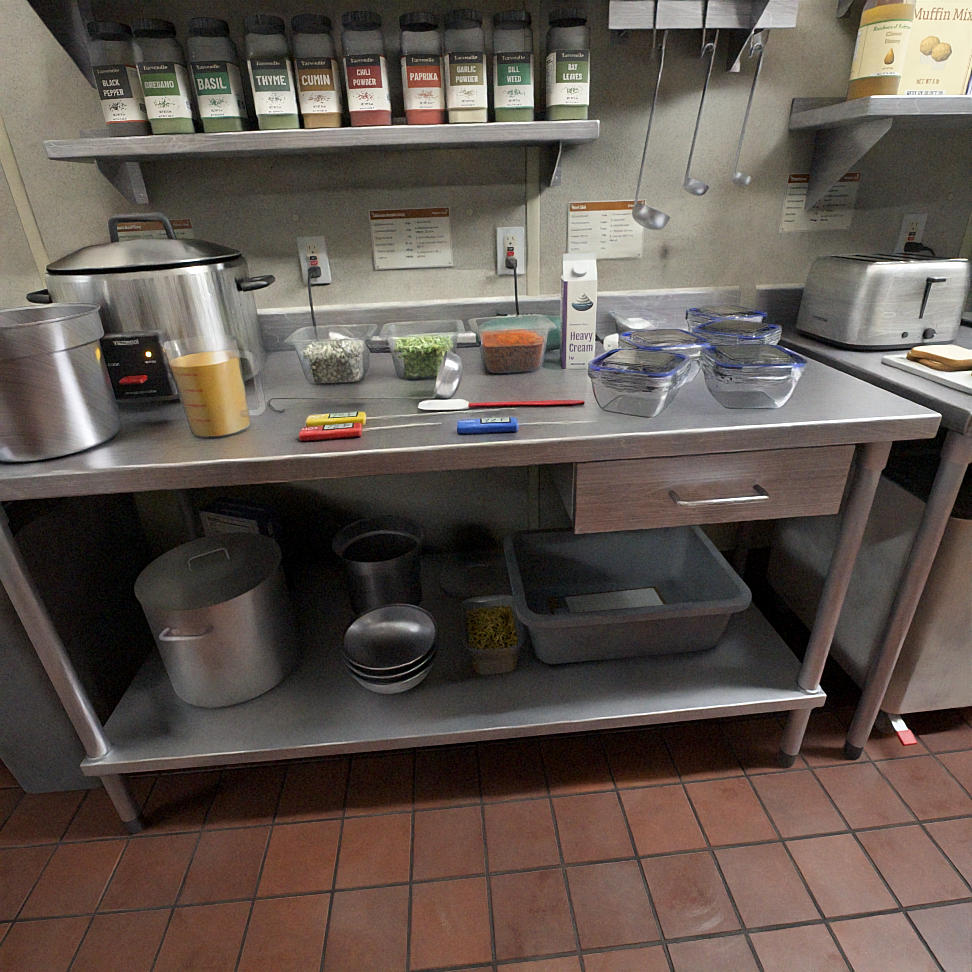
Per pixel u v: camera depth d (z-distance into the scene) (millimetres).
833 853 1197
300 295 1496
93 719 1146
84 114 1285
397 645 1383
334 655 1431
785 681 1302
